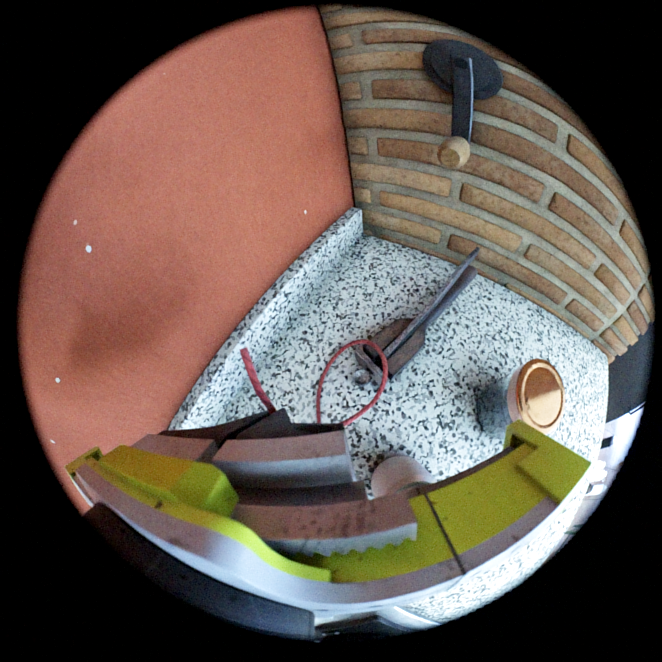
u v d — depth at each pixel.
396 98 0.137
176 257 0.132
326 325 0.275
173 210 0.111
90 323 0.077
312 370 0.246
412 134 0.174
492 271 0.266
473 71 0.051
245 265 0.204
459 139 0.104
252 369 0.097
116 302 0.096
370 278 0.306
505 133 0.101
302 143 0.177
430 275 0.293
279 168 0.175
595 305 0.139
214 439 0.056
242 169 0.143
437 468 0.164
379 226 0.335
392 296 0.283
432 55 0.056
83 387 0.073
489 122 0.104
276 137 0.148
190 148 0.092
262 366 0.258
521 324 0.225
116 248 0.082
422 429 0.190
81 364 0.072
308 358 0.254
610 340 0.127
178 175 0.099
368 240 0.354
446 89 0.094
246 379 0.250
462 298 0.264
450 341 0.235
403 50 0.068
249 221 0.181
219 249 0.167
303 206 0.235
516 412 0.113
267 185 0.176
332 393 0.228
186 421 0.175
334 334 0.266
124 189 0.067
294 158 0.182
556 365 0.180
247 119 0.112
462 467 0.158
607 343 0.139
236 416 0.226
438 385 0.211
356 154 0.240
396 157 0.213
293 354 0.260
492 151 0.133
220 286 0.187
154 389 0.148
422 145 0.178
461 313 0.252
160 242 0.114
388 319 0.266
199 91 0.060
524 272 0.220
